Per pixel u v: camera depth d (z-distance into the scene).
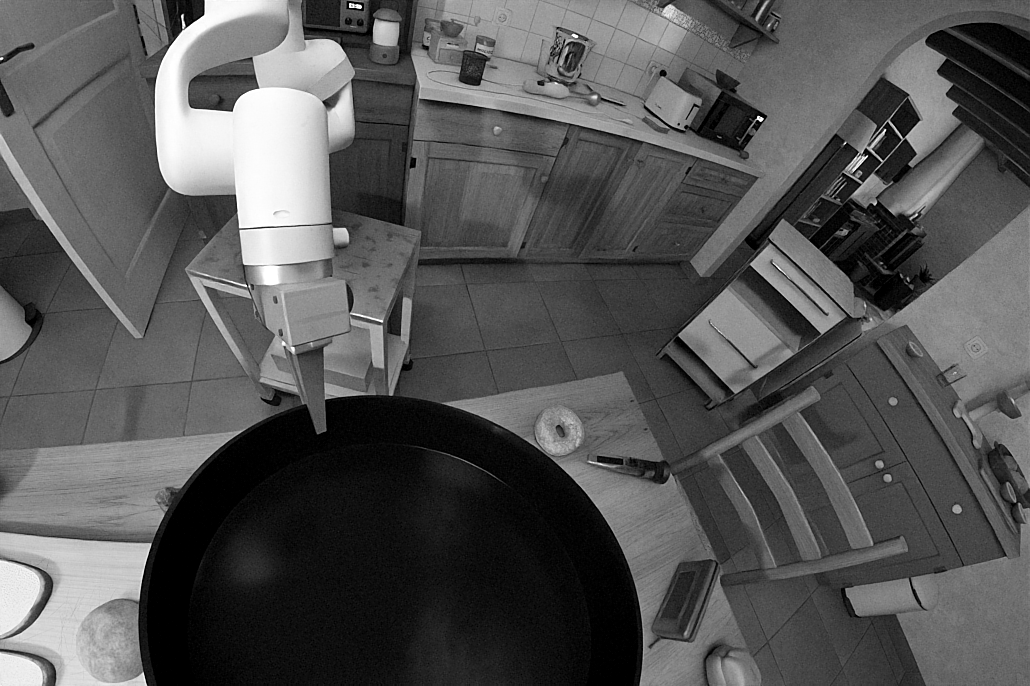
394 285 0.742
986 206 3.131
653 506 0.553
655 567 0.488
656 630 0.415
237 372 1.140
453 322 1.599
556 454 0.548
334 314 0.254
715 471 0.838
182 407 0.993
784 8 1.512
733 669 0.358
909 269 4.246
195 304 1.225
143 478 0.339
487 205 1.506
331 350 0.998
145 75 0.702
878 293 4.022
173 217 1.304
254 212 0.218
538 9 1.355
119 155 0.877
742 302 1.393
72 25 0.538
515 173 1.414
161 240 1.206
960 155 3.028
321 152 0.240
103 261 0.832
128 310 0.970
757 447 0.740
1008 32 1.067
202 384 1.066
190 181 0.223
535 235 1.755
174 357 1.075
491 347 1.581
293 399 1.165
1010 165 2.536
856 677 1.017
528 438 0.565
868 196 3.773
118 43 0.750
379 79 1.020
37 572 0.202
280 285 0.237
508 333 1.659
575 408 0.628
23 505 0.245
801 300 1.208
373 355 0.781
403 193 1.441
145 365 1.013
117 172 0.878
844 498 0.572
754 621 1.122
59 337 0.910
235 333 0.797
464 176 1.348
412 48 1.243
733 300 1.420
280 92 0.203
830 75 1.400
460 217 1.513
